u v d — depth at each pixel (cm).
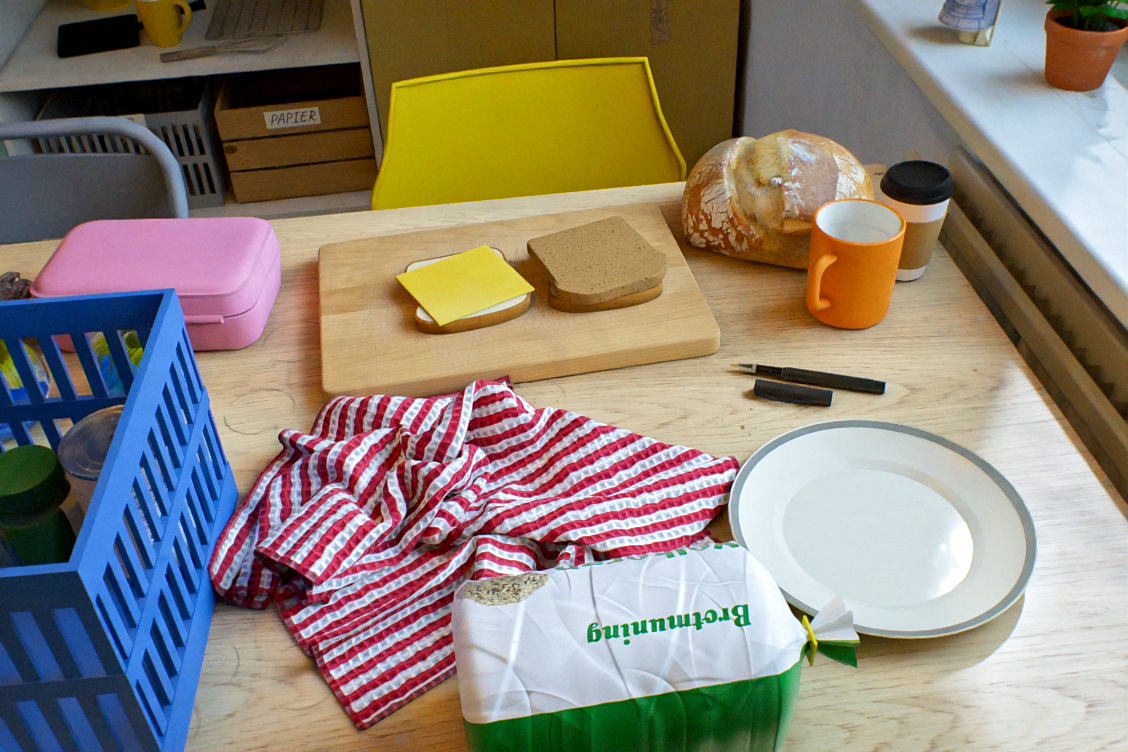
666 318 102.5
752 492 85.3
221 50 237.4
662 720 61.9
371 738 71.9
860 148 181.5
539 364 98.5
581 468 87.2
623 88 145.7
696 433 93.4
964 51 126.9
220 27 246.1
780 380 98.3
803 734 70.8
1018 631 76.2
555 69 144.8
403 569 82.7
